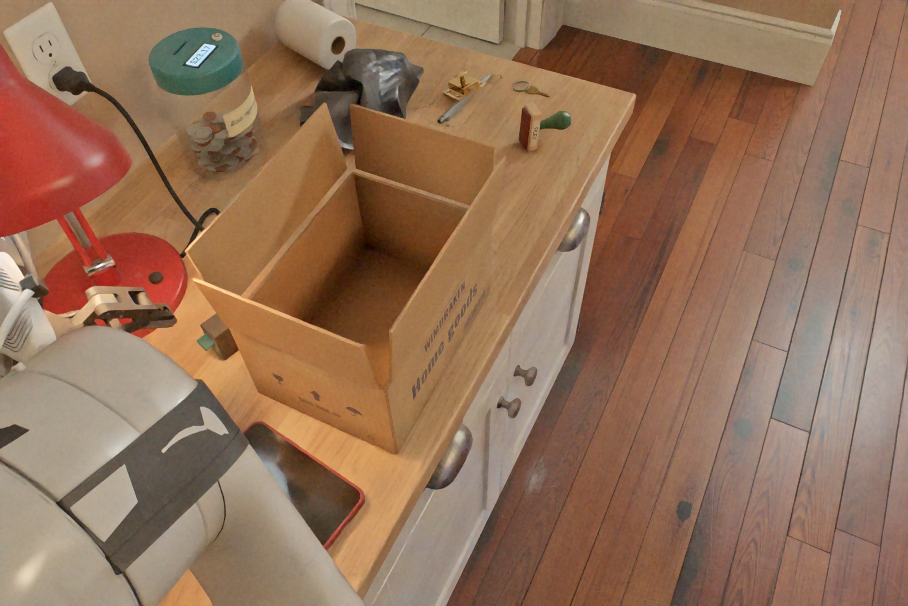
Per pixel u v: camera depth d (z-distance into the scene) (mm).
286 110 1074
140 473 222
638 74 2369
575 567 1400
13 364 525
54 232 923
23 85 493
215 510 247
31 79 817
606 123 1038
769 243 1901
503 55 2454
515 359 1053
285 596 265
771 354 1688
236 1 1074
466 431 847
